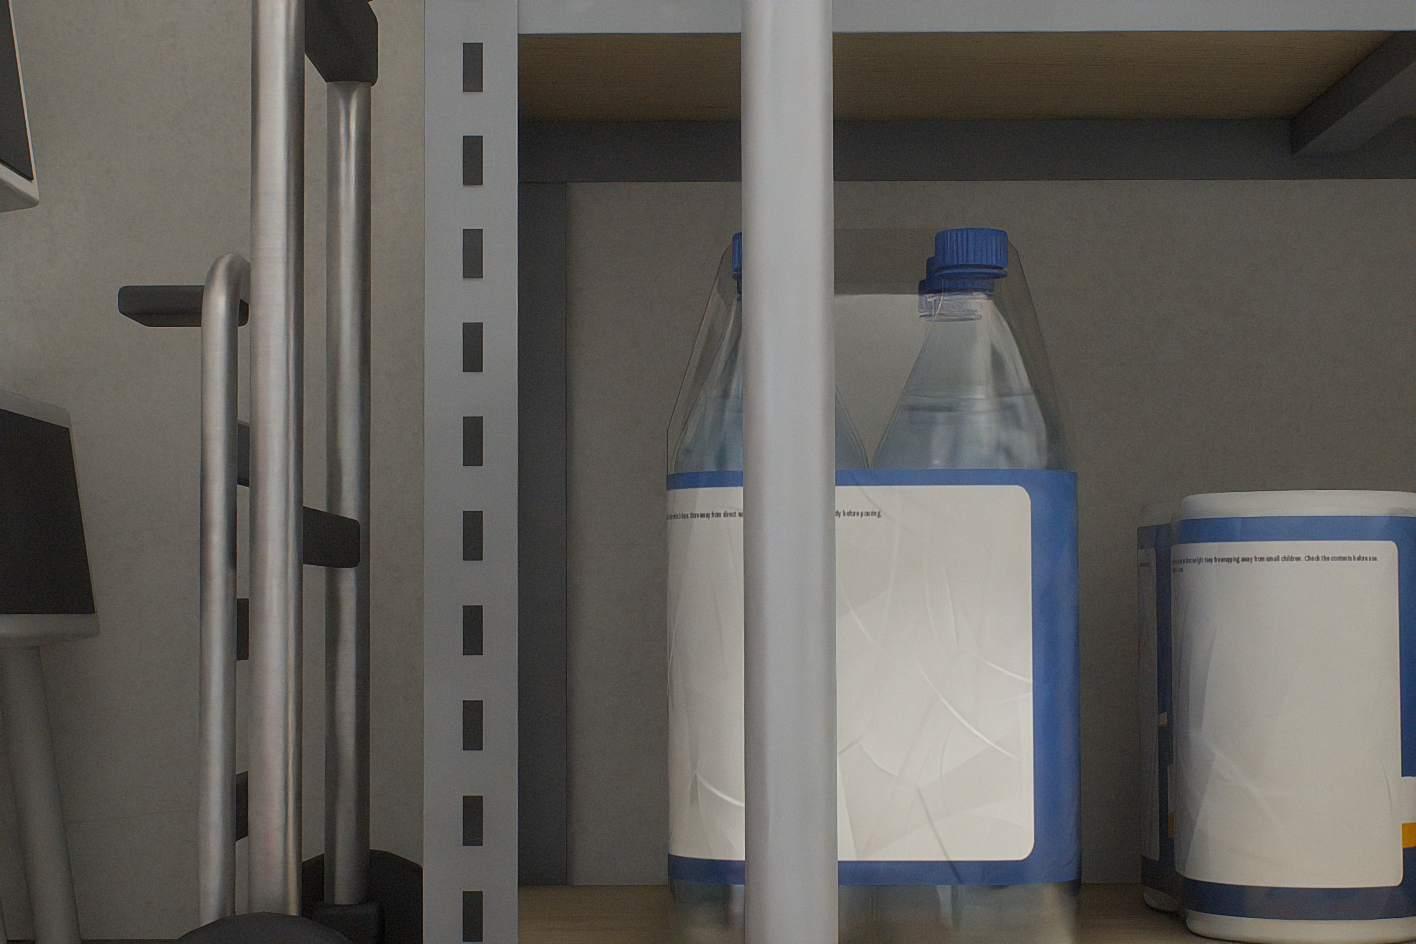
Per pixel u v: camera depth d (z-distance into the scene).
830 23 1.056
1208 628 1.250
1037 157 1.531
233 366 1.216
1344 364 1.546
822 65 1.049
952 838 1.182
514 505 1.126
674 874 1.213
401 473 1.543
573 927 1.307
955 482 1.190
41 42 1.555
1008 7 1.139
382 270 1.549
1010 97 1.464
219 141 1.552
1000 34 1.304
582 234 1.550
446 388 1.128
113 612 1.539
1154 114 1.516
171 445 1.544
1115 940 1.247
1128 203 1.551
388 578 1.540
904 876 1.182
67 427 1.466
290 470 1.189
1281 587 1.227
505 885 1.118
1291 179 1.532
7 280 1.548
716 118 1.523
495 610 1.124
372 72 1.437
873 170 1.531
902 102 1.477
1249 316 1.548
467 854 1.118
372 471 1.543
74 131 1.553
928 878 1.181
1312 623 1.223
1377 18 1.139
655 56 1.352
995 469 1.190
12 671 1.479
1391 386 1.546
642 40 1.314
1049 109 1.499
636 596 1.539
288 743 1.183
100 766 1.534
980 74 1.401
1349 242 1.550
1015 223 1.550
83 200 1.551
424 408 1.128
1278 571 1.228
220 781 1.203
